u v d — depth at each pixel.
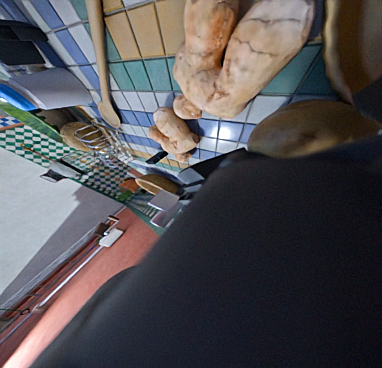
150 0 0.095
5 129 1.471
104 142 0.343
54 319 0.450
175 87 0.145
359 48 0.073
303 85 0.099
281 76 0.100
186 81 0.104
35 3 0.129
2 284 1.273
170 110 0.155
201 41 0.082
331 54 0.072
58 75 0.186
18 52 0.171
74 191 1.735
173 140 0.189
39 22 0.145
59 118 0.289
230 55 0.082
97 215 1.834
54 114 0.279
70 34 0.143
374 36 0.069
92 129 0.314
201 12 0.070
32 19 0.146
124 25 0.114
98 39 0.125
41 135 1.645
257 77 0.085
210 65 0.094
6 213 1.370
